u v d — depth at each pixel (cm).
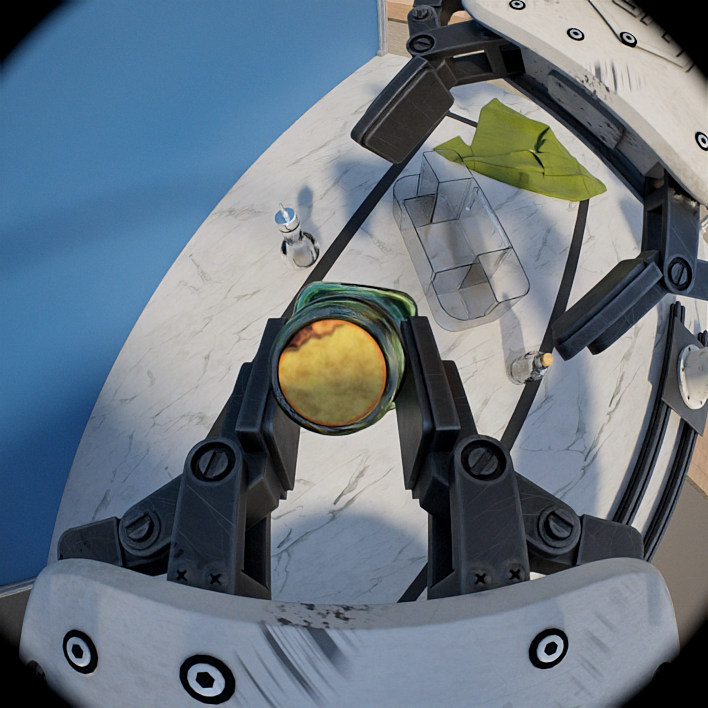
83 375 44.4
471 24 6.3
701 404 34.9
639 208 49.7
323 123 59.8
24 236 24.3
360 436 44.9
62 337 37.3
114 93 24.4
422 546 40.4
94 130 25.7
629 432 40.3
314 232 52.9
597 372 43.4
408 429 7.8
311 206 54.3
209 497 5.1
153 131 34.2
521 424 43.1
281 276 51.5
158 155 37.8
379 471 43.6
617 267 8.0
